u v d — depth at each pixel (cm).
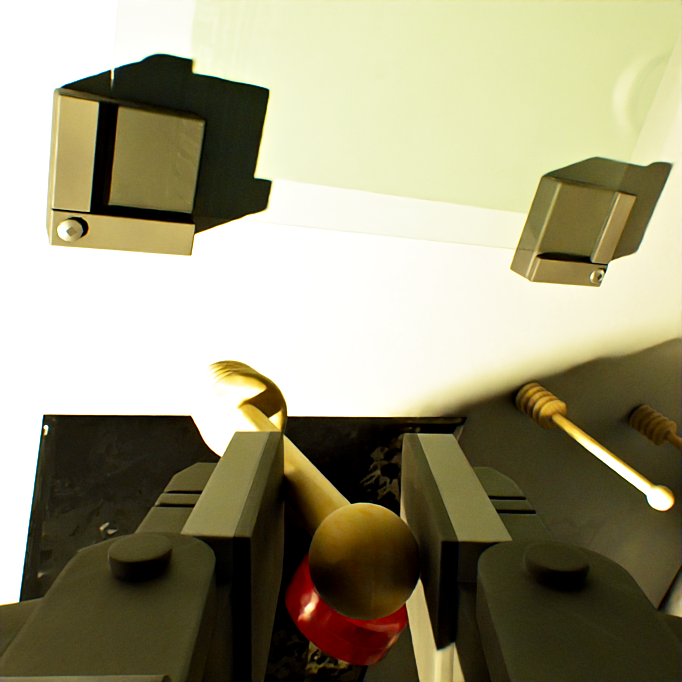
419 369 37.8
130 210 25.4
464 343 38.3
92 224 24.7
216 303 30.5
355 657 35.7
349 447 38.2
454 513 6.7
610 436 48.9
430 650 6.7
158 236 25.9
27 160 24.7
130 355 29.9
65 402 29.6
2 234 25.4
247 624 6.3
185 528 6.3
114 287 28.2
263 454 8.4
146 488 33.5
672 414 51.1
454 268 35.5
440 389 39.2
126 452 32.1
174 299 29.6
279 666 44.6
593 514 52.8
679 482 56.3
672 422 46.8
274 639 43.1
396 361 36.8
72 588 5.0
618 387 46.6
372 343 35.5
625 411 48.2
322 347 34.2
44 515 31.7
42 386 28.8
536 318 39.9
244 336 32.0
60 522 32.3
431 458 8.3
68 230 24.2
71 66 23.9
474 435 42.4
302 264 31.5
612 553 56.9
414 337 36.5
